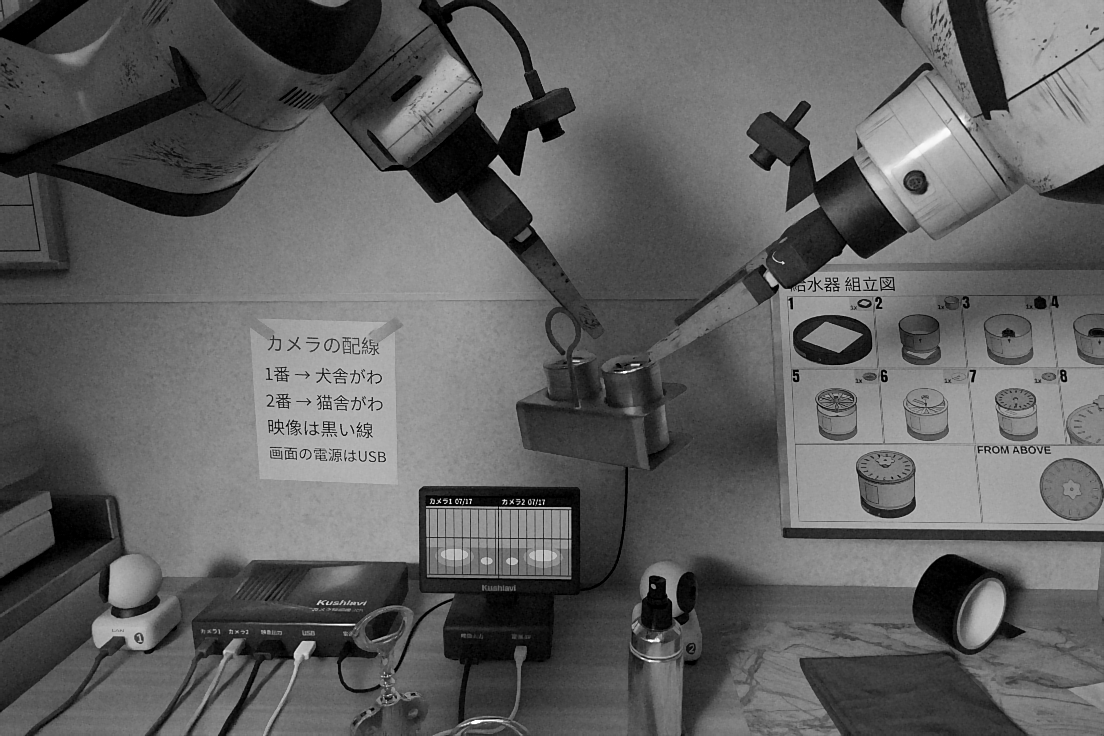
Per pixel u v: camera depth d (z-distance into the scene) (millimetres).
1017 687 741
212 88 344
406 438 947
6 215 896
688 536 956
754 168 856
